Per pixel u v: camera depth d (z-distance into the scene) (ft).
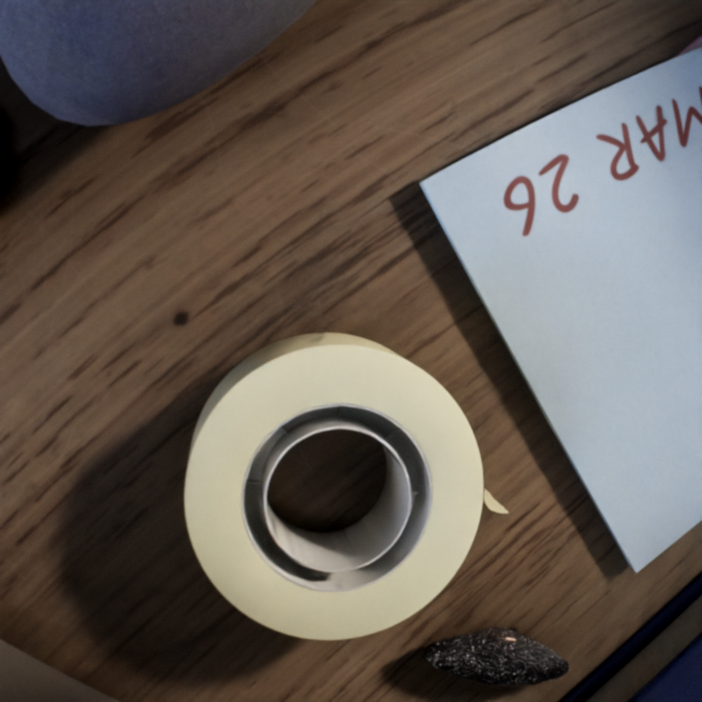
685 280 0.543
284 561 0.407
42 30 0.199
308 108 0.387
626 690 0.585
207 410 0.364
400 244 0.441
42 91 0.223
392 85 0.411
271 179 0.387
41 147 0.306
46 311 0.330
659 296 0.535
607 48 0.479
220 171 0.369
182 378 0.386
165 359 0.378
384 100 0.411
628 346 0.531
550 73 0.463
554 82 0.466
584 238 0.492
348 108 0.400
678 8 0.499
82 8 0.198
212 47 0.252
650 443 0.561
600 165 0.484
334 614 0.406
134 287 0.358
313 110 0.389
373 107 0.408
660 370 0.550
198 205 0.367
